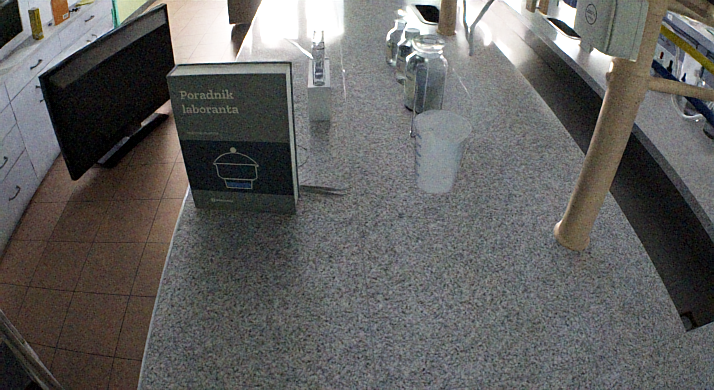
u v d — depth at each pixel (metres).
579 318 0.565
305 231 0.696
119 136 2.348
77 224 1.908
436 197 0.763
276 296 0.598
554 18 1.696
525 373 0.504
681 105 1.155
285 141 0.634
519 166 0.839
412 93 0.948
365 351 0.536
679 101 1.178
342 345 0.542
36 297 1.539
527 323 0.564
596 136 0.563
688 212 0.807
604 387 0.474
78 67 1.857
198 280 0.612
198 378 0.492
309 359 0.525
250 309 0.579
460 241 0.685
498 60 1.247
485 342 0.544
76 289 1.606
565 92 1.341
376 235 0.692
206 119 0.616
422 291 0.610
